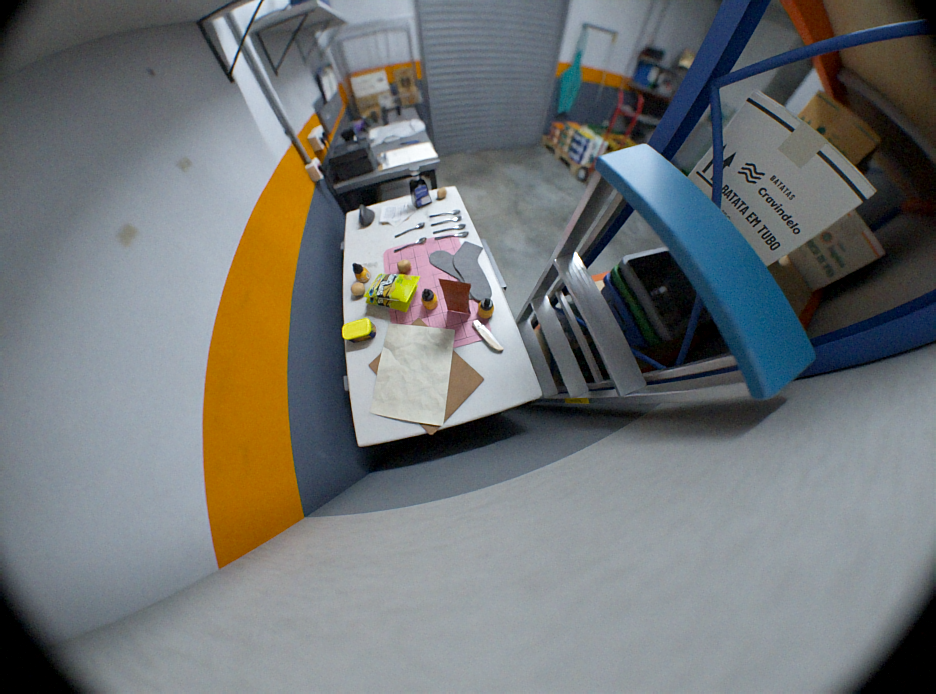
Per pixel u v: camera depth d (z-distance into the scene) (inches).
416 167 27.55
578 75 70.09
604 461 10.77
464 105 79.96
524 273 67.34
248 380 11.85
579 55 61.43
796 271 10.28
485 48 58.10
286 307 18.50
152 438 4.42
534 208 81.13
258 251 15.50
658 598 2.16
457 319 24.88
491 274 27.61
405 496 14.47
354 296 26.53
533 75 70.98
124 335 4.27
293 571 5.37
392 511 11.98
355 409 20.67
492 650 2.26
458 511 10.60
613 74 71.06
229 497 6.99
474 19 47.15
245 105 12.49
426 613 3.71
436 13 43.24
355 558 6.82
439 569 5.84
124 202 4.06
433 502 12.55
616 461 10.10
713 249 7.05
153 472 3.82
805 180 4.03
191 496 5.02
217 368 9.55
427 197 32.29
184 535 3.64
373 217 32.39
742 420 6.41
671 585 2.29
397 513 11.59
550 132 97.00
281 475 11.44
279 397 14.45
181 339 7.46
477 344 23.73
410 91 54.76
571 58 64.51
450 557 6.52
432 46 54.19
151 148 4.91
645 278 28.64
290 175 21.72
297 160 23.53
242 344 12.15
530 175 92.14
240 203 13.36
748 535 2.07
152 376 5.34
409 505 12.65
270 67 15.10
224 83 9.17
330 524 10.41
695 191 8.08
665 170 9.03
